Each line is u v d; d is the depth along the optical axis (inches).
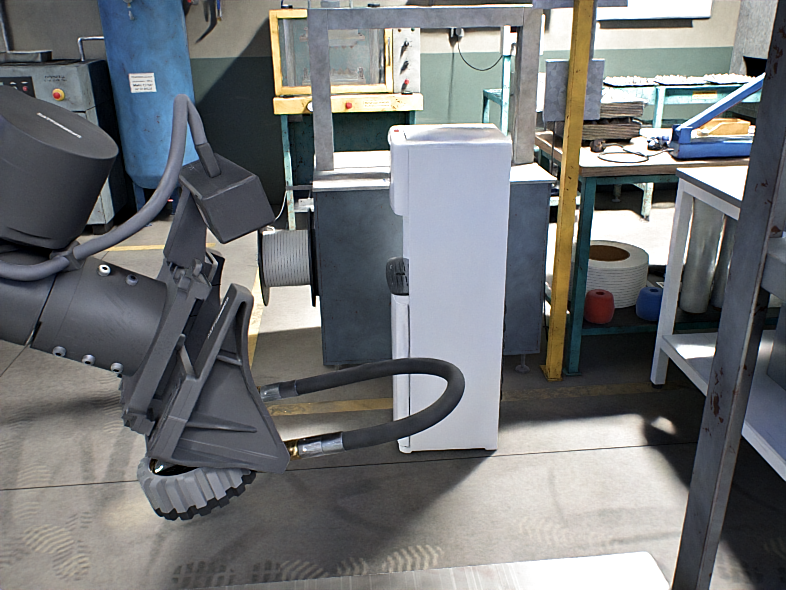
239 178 13.68
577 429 96.50
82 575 73.10
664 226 181.17
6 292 13.57
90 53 185.65
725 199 83.09
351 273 101.04
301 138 197.85
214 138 196.98
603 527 78.58
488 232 80.82
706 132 103.83
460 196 79.03
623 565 27.96
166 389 15.55
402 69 169.59
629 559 28.26
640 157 100.91
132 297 14.81
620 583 27.11
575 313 106.46
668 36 197.81
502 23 99.04
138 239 177.62
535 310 106.08
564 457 90.66
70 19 182.11
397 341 86.52
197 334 17.80
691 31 197.87
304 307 136.48
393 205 80.71
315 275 109.86
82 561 74.95
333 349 105.44
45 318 13.98
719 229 105.22
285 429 97.56
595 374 110.52
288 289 145.17
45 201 12.84
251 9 185.19
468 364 87.35
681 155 98.44
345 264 100.43
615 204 201.11
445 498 83.55
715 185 86.13
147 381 14.76
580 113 93.46
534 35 100.06
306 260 107.18
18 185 12.57
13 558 75.50
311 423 98.85
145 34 165.59
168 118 174.21
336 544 76.73
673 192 212.47
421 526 79.16
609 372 111.04
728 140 99.30
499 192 79.06
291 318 131.81
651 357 115.45
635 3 193.06
